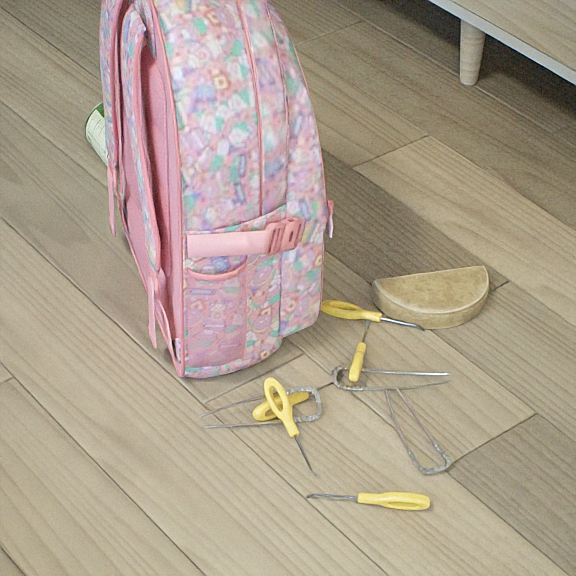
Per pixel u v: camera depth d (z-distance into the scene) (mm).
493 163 2012
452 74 2185
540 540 1510
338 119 2087
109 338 1734
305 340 1735
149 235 1576
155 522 1526
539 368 1704
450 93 2144
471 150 2034
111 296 1791
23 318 1760
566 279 1826
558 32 1898
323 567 1482
